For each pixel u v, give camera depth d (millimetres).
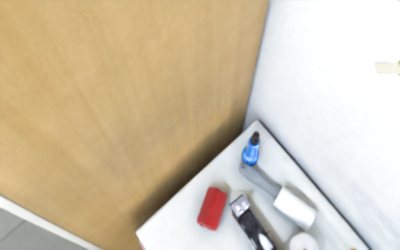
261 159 963
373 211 790
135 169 755
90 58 429
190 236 887
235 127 1090
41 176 523
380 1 479
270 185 900
